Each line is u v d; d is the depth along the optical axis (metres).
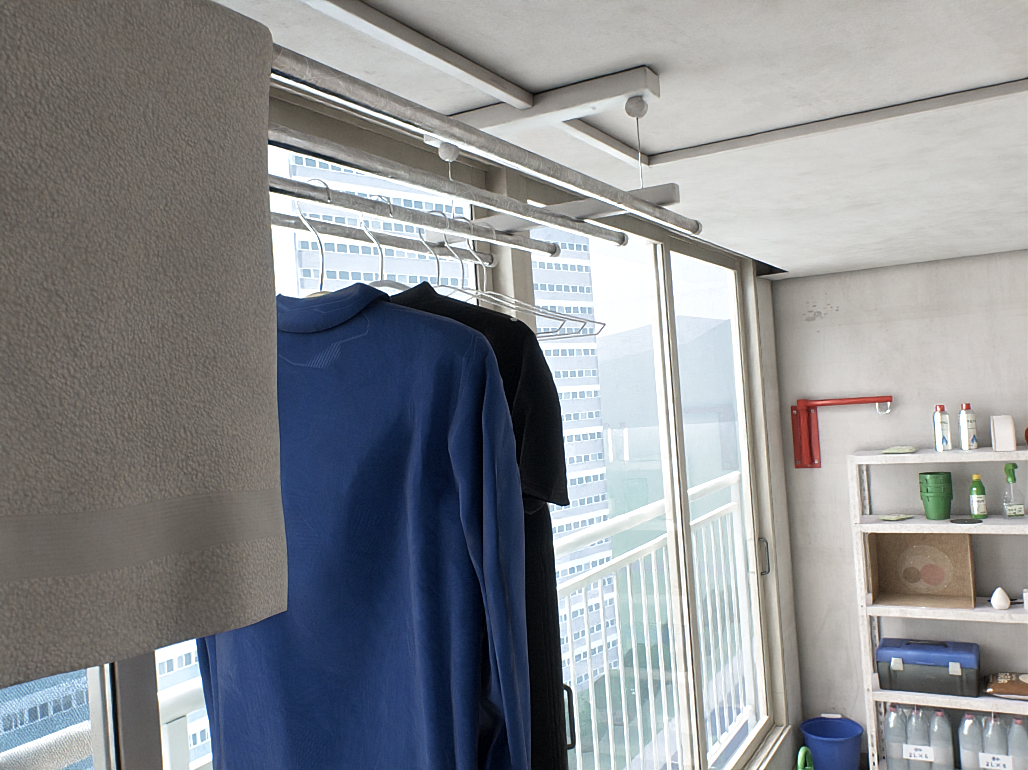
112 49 0.522
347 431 1.044
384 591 1.054
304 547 1.070
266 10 1.066
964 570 3.999
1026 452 3.634
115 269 0.513
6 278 0.460
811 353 4.318
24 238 0.469
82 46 0.505
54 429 0.476
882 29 1.264
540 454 1.051
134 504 0.515
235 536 0.567
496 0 1.084
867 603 4.004
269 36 0.631
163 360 0.541
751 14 1.180
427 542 0.989
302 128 1.638
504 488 0.950
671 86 1.440
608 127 1.640
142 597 0.519
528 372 1.055
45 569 0.467
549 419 1.057
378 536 1.047
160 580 0.532
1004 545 3.944
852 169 2.119
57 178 0.486
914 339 4.096
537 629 1.074
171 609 0.533
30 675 0.456
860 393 4.215
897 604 3.935
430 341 0.984
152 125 0.543
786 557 4.307
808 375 4.327
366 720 1.069
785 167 2.050
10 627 0.449
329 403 1.070
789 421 4.377
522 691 0.959
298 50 1.190
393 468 1.026
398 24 1.119
